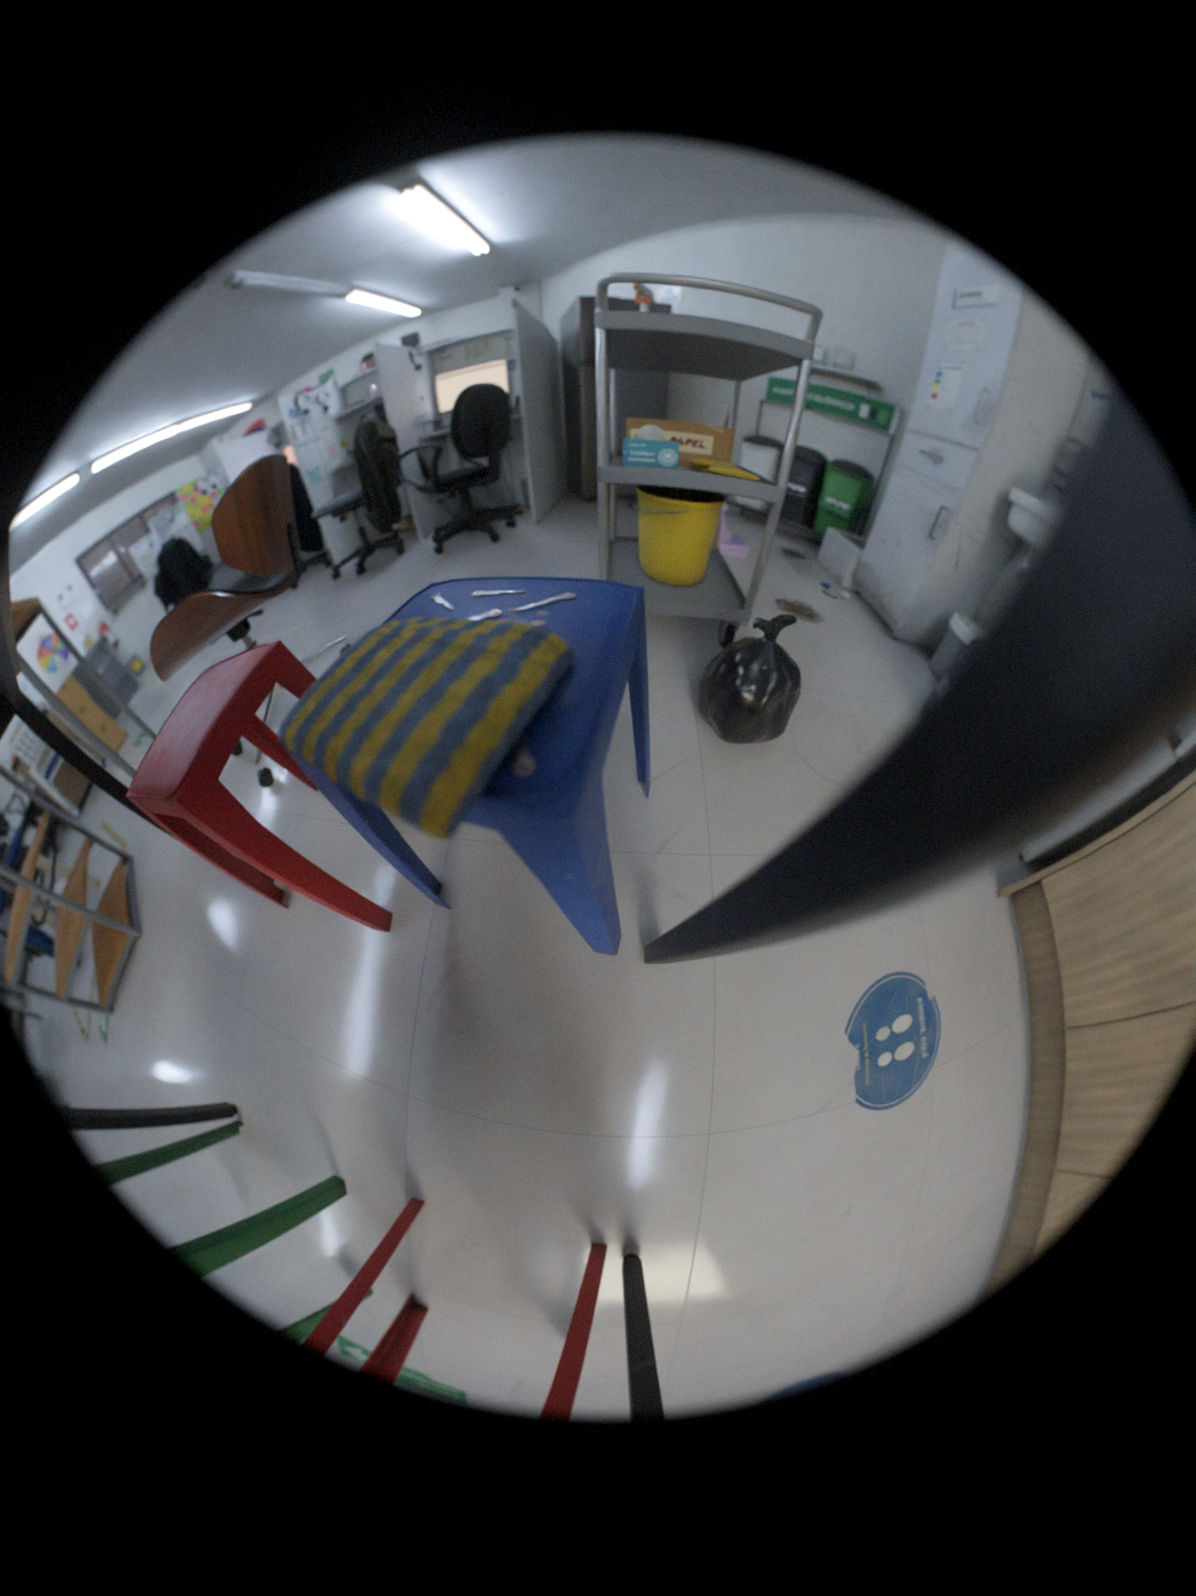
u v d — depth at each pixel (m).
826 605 1.212
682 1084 0.397
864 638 1.083
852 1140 0.285
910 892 0.054
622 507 1.979
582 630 0.259
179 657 0.362
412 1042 0.418
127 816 0.594
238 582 0.545
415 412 1.164
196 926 0.446
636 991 0.488
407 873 0.411
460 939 0.529
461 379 1.145
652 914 0.560
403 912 0.549
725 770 0.724
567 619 0.269
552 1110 0.373
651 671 0.902
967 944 0.455
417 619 0.251
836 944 0.508
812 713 0.827
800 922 0.089
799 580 1.343
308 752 0.166
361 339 1.094
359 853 0.610
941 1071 0.314
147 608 1.555
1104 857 0.196
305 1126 0.267
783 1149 0.304
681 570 0.854
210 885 0.518
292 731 0.170
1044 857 0.498
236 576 0.540
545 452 1.620
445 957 0.509
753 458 1.485
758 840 0.632
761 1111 0.355
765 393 1.187
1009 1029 0.304
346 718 0.171
